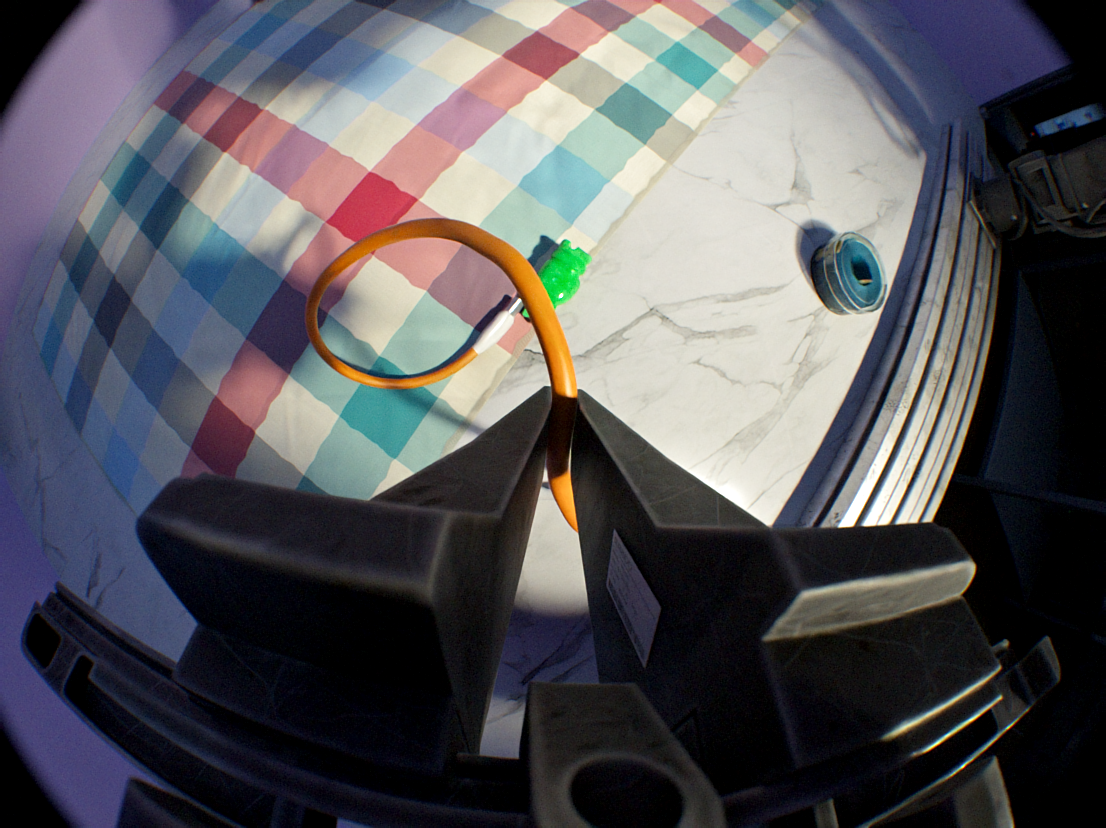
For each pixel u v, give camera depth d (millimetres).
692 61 238
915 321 249
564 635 250
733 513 52
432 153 220
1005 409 1013
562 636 250
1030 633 1789
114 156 171
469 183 225
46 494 179
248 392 214
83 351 185
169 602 209
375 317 223
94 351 188
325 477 224
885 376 258
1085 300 870
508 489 53
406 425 229
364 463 227
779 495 265
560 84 227
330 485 225
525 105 225
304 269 215
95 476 194
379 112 213
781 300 257
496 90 222
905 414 234
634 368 245
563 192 233
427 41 211
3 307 133
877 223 269
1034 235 1364
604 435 73
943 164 269
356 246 125
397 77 212
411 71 213
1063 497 605
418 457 231
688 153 242
